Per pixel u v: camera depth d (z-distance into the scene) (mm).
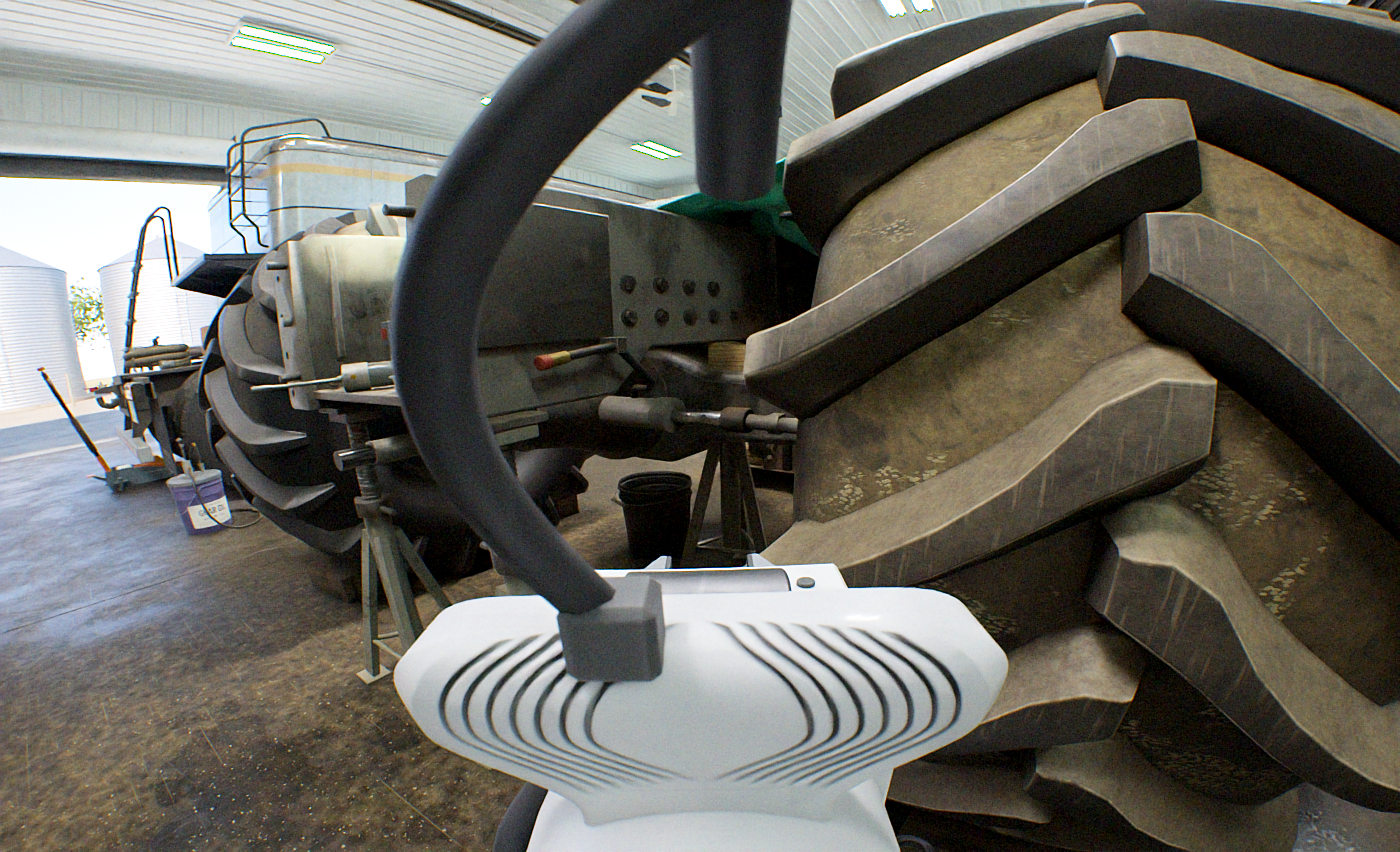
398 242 1167
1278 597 313
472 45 5643
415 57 5722
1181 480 336
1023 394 399
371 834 854
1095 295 370
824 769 74
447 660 69
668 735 70
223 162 5767
